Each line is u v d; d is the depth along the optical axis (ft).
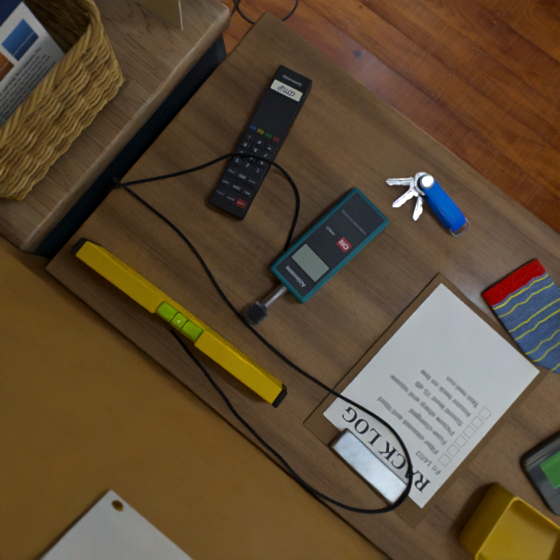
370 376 1.843
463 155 4.811
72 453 0.900
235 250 1.905
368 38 4.923
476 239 1.910
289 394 1.853
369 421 1.828
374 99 1.962
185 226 1.913
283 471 1.832
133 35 1.986
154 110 2.045
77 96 1.734
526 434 1.841
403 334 1.858
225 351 1.706
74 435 0.963
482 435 1.824
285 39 1.985
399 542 1.804
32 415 0.917
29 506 0.697
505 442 1.838
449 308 1.867
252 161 1.870
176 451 1.260
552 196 4.773
